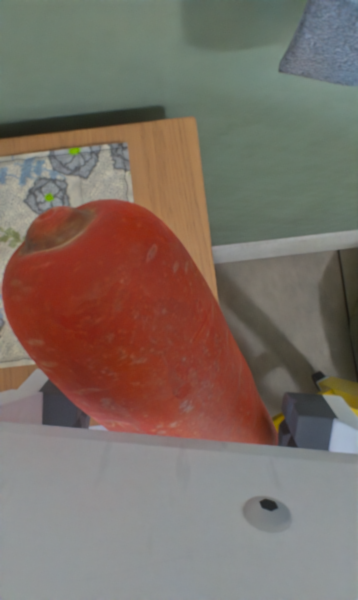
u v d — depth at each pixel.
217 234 1.038
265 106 0.472
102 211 0.088
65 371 0.086
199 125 0.497
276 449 0.075
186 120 0.408
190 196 0.401
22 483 0.060
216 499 0.060
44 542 0.051
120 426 0.098
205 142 0.542
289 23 0.348
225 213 0.867
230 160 0.607
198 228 0.398
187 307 0.089
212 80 0.413
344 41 0.246
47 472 0.063
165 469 0.066
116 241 0.082
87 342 0.081
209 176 0.658
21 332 0.086
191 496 0.060
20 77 0.377
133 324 0.082
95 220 0.086
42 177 0.402
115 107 0.441
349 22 0.232
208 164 0.612
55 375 0.089
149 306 0.083
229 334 0.107
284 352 1.285
